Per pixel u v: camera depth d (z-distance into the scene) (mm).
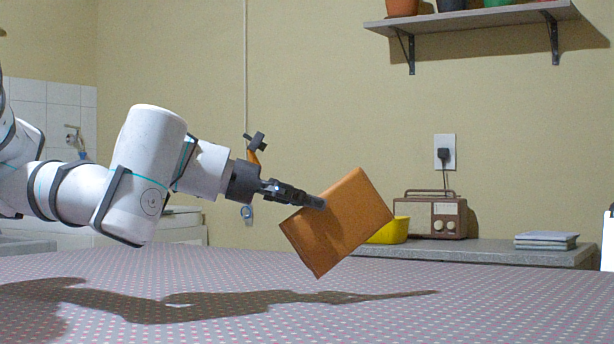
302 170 2612
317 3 2574
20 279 1433
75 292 1289
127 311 1118
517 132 2173
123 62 3136
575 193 2073
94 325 1006
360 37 2477
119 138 1108
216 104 2836
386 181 2425
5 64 2794
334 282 1432
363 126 2473
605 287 1292
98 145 3228
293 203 1219
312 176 2588
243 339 934
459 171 2280
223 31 2816
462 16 2063
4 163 1243
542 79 2127
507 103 2190
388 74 2418
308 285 1395
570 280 1394
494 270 1571
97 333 955
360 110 2479
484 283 1388
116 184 1014
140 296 1260
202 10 2878
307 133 2600
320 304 1190
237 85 2777
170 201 2976
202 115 2877
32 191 1145
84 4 3162
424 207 2213
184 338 937
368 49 2460
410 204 2239
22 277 1462
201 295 1278
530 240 1875
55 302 1182
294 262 1761
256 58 2726
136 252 1976
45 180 1134
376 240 2085
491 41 2216
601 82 2027
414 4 2237
